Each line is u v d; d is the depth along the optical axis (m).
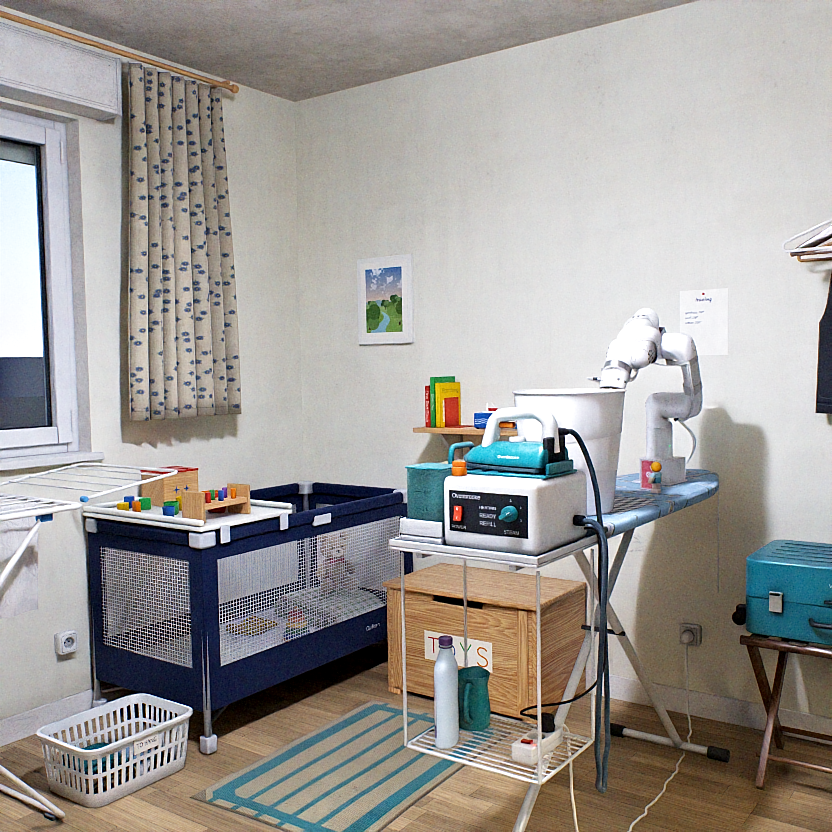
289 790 2.724
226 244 3.672
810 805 2.586
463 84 3.667
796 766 2.836
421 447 3.899
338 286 4.116
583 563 2.321
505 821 2.525
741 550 3.130
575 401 2.179
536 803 2.626
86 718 2.902
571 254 3.435
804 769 2.814
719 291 3.118
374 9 3.129
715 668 3.208
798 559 2.618
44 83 3.034
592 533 2.117
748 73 3.021
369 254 4.001
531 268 3.538
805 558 2.616
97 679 3.334
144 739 2.741
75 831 2.511
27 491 3.158
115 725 2.987
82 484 3.336
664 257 3.226
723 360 3.126
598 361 3.397
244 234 3.966
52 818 2.569
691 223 3.162
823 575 2.522
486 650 3.272
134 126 3.315
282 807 2.619
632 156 3.272
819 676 3.005
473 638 3.302
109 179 3.401
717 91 3.083
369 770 2.849
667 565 3.288
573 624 3.390
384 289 3.938
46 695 3.235
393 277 3.905
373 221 3.977
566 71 3.402
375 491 3.984
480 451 2.045
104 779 2.748
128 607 3.204
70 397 3.346
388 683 3.549
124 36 3.342
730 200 3.080
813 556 2.646
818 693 3.011
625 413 3.347
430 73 3.756
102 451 3.402
